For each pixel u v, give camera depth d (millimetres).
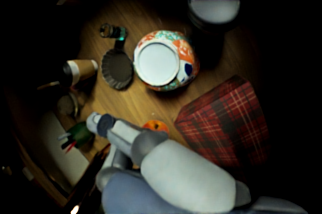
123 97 313
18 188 150
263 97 185
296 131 170
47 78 411
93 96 359
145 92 282
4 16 191
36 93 367
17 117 273
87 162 460
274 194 955
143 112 310
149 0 185
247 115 152
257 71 173
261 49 153
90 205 180
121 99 319
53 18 273
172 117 284
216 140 158
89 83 342
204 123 156
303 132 753
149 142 53
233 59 183
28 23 330
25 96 320
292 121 169
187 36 184
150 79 169
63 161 377
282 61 141
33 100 349
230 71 195
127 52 254
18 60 303
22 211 143
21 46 237
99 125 75
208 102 175
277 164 1031
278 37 127
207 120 149
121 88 303
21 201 161
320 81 491
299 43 506
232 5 79
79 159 437
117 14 219
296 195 629
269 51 147
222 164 180
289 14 241
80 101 401
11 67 271
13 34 268
